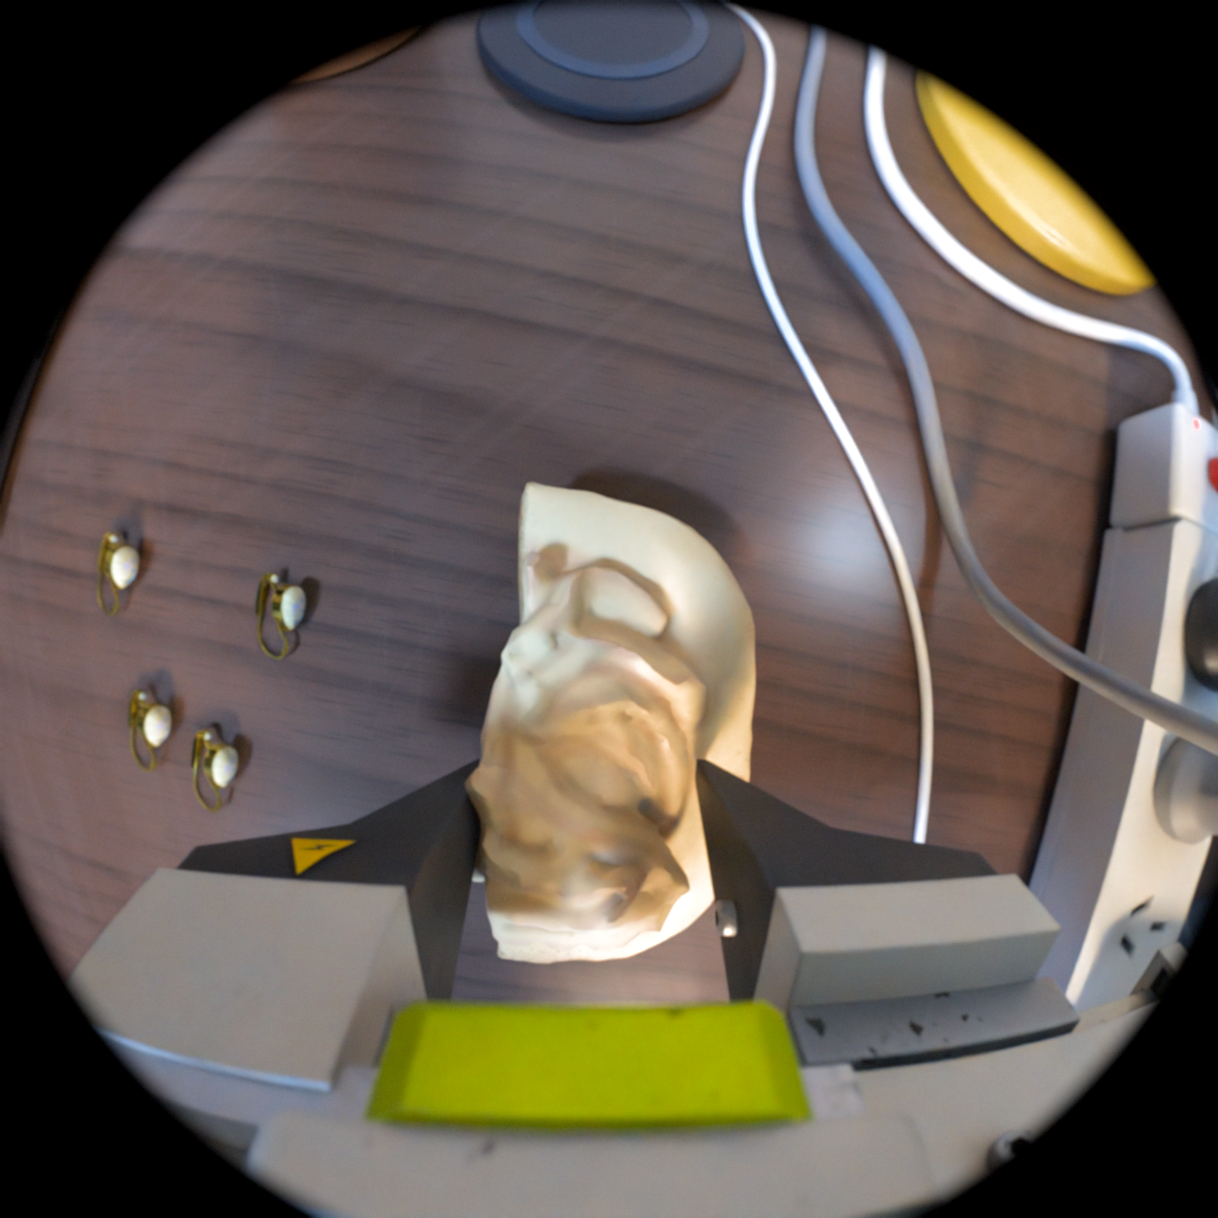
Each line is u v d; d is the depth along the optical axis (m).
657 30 0.158
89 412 0.155
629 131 0.167
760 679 0.175
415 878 0.078
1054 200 0.162
